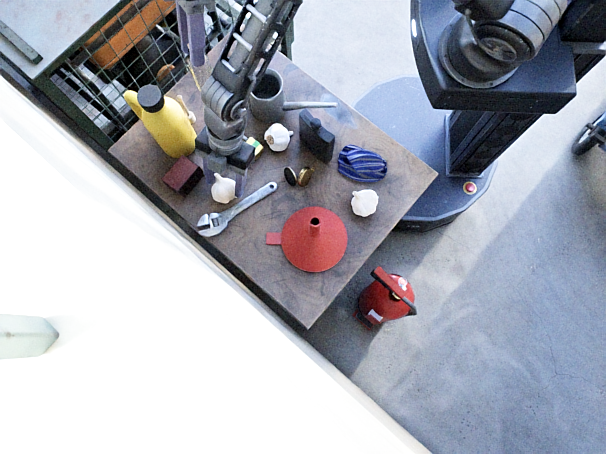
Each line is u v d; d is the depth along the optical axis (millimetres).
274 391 189
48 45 856
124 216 286
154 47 1336
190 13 675
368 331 1703
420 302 1726
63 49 854
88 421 187
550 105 886
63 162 284
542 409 1629
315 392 255
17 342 169
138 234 256
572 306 1716
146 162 1041
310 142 991
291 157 1040
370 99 1657
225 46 695
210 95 724
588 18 826
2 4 880
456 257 1766
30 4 879
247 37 679
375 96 1660
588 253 1764
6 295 200
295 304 959
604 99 1923
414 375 1663
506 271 1751
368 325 1620
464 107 912
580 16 827
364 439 240
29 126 323
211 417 187
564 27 879
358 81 1957
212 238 996
